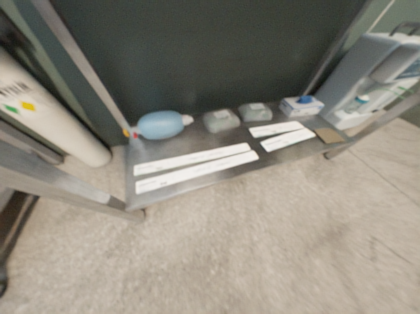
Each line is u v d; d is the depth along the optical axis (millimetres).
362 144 976
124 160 783
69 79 511
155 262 497
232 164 548
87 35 437
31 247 507
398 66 602
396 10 722
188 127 699
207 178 512
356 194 717
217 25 525
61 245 516
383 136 1049
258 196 682
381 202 694
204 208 631
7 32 371
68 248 511
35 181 203
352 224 618
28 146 598
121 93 610
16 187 200
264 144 613
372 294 471
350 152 918
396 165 863
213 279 476
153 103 698
